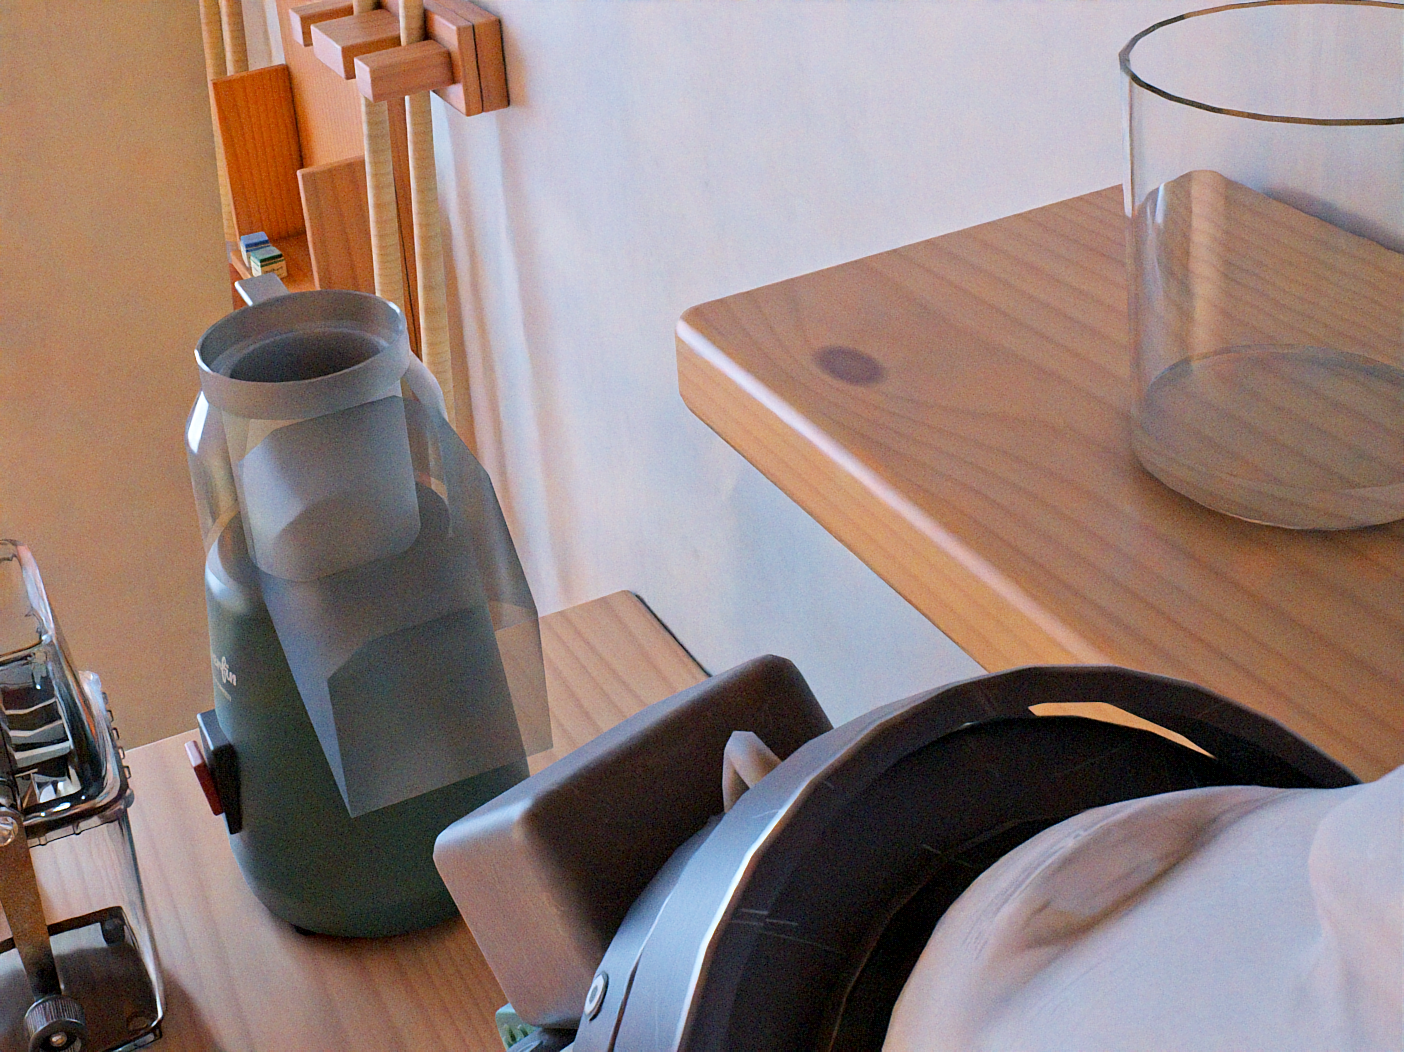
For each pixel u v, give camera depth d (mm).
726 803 150
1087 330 459
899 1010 110
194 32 1965
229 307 2089
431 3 1168
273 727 851
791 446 444
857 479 416
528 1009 174
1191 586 355
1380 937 61
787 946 122
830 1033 117
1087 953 102
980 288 489
